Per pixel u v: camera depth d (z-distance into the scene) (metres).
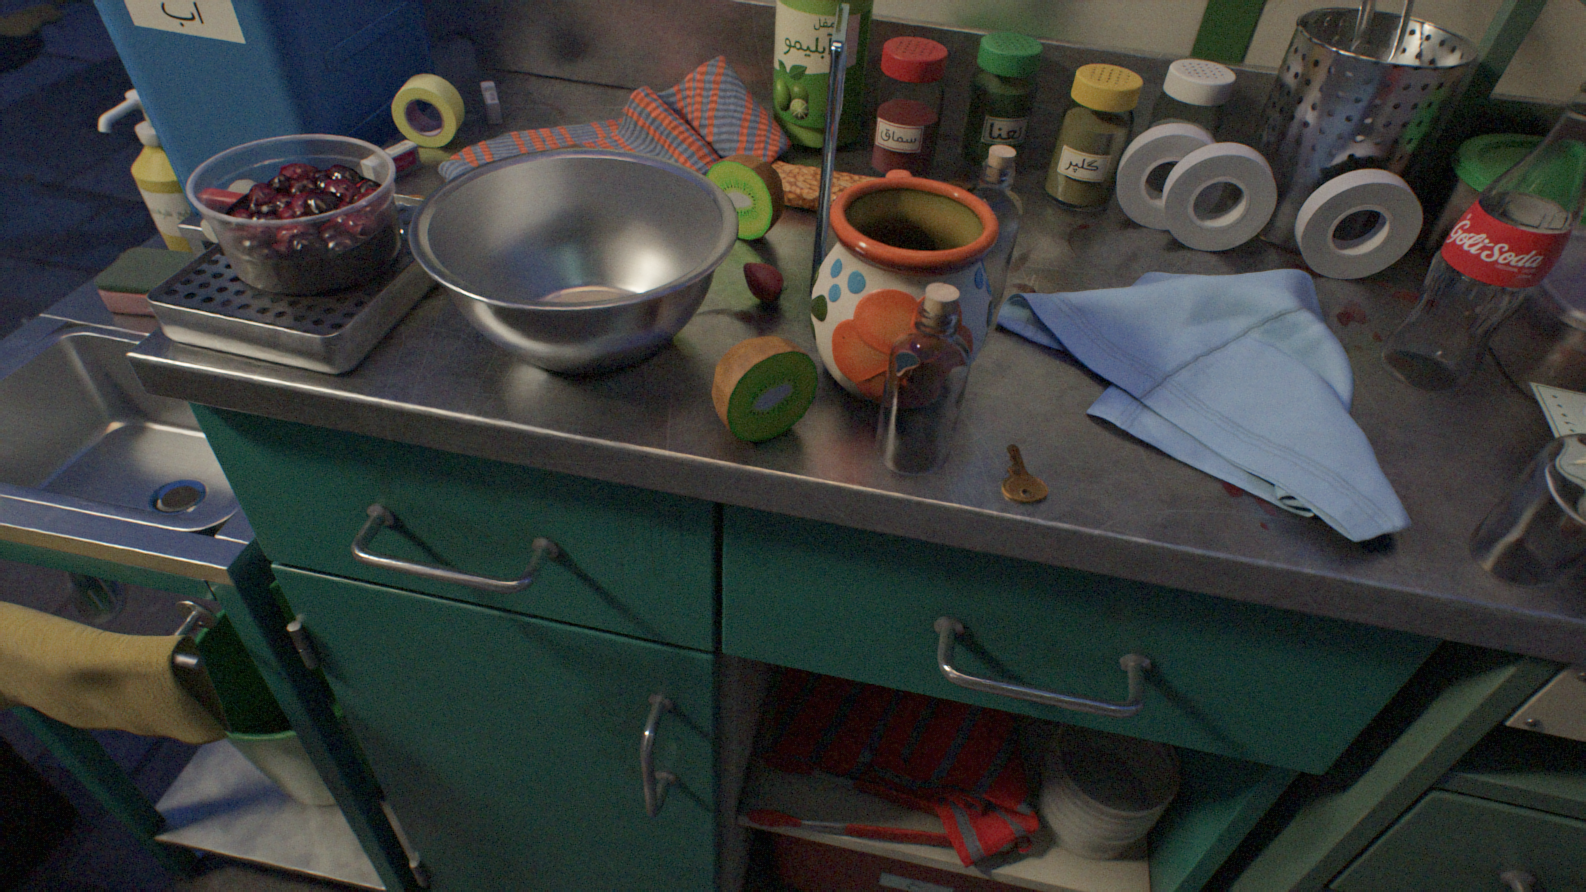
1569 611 0.451
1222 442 0.516
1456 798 0.559
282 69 0.661
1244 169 0.635
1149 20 0.760
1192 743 0.596
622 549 0.577
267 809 1.121
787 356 0.471
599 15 0.782
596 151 0.570
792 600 0.578
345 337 0.505
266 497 0.614
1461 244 0.521
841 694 0.939
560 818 0.857
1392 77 0.597
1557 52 0.724
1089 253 0.666
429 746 0.811
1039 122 0.770
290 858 1.082
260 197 0.544
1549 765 0.555
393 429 0.517
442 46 3.127
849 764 0.877
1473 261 0.516
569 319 0.465
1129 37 0.771
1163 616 0.523
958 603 0.550
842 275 0.487
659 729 0.714
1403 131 0.620
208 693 0.747
